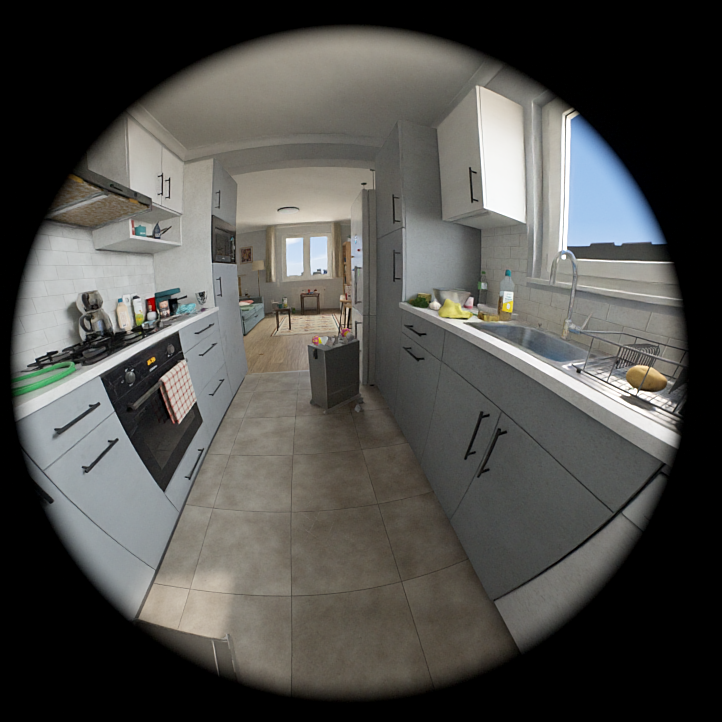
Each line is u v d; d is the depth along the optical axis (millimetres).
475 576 588
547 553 308
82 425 377
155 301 1378
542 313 858
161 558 573
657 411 202
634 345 301
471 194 781
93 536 317
